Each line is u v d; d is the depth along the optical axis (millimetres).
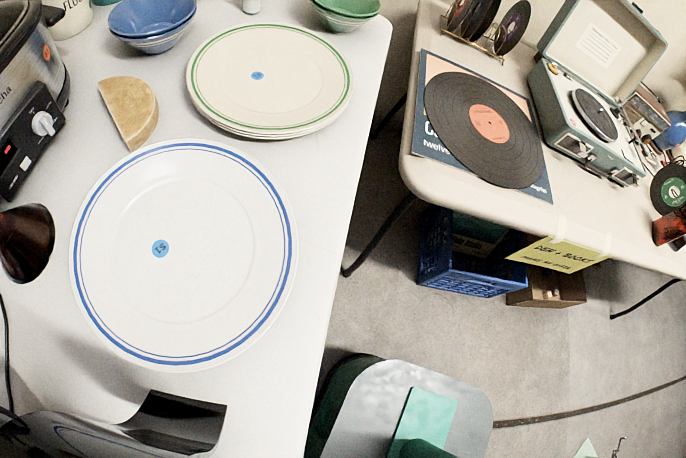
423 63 605
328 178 399
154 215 283
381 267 1139
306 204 371
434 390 691
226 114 364
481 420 676
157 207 288
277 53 465
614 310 1436
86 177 280
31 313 181
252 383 251
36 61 206
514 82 720
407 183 473
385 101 1356
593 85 742
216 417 210
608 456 933
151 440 118
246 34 454
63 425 63
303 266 331
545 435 949
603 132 572
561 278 1374
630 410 1112
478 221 1172
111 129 321
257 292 280
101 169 293
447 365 1016
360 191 1276
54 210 245
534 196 517
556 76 672
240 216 319
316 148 416
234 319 259
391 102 1355
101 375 194
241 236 309
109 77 323
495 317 1180
